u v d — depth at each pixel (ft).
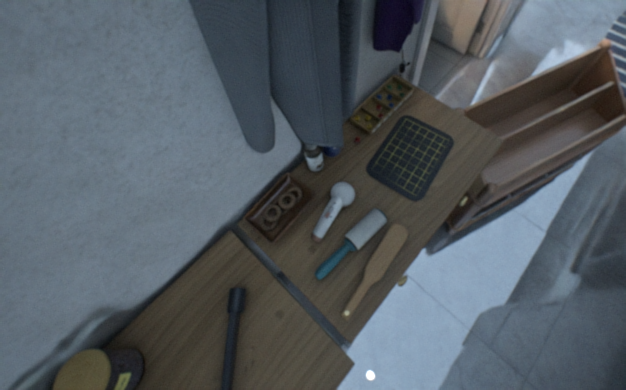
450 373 4.318
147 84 1.448
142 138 1.595
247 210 2.885
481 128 3.185
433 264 5.020
